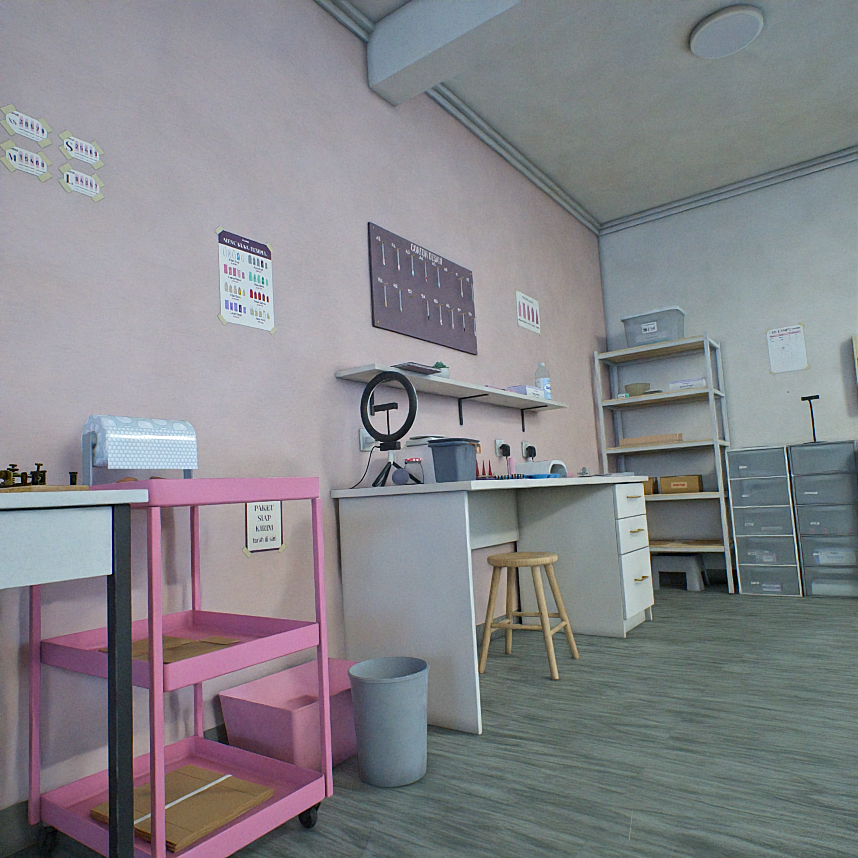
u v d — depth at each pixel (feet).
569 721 6.332
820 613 10.545
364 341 8.148
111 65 5.664
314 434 7.249
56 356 5.021
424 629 6.553
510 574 8.885
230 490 4.104
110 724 3.262
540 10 7.541
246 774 4.955
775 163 13.344
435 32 8.117
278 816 4.148
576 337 14.219
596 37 9.286
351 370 7.468
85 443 4.679
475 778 5.189
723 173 13.651
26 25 5.095
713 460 14.287
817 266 13.257
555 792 4.873
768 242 13.825
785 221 13.648
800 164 13.384
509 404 10.899
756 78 10.457
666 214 15.091
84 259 5.285
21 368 4.804
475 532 9.627
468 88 10.289
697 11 8.886
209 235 6.343
